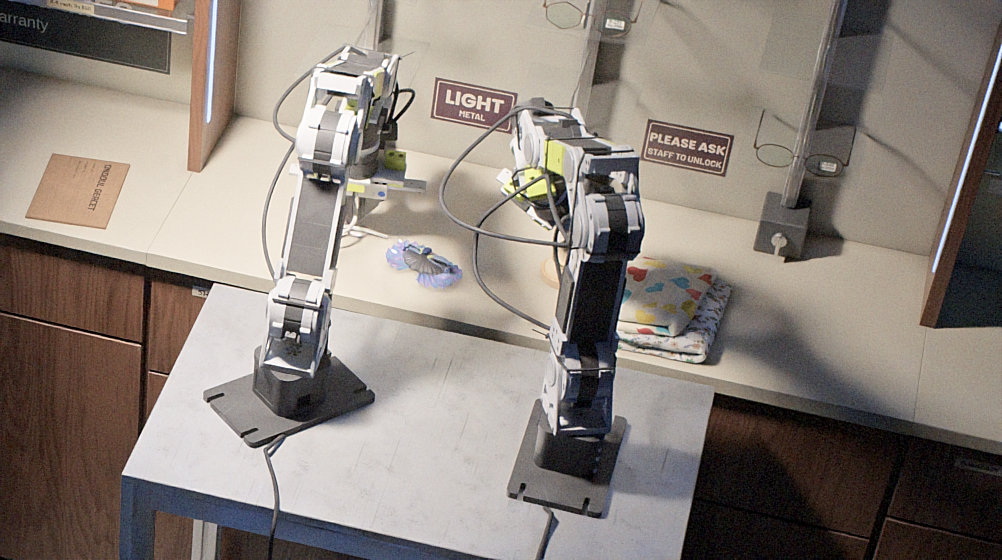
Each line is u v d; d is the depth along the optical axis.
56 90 3.873
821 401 3.296
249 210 3.623
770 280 3.509
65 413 3.811
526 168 3.213
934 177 3.476
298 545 3.819
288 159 3.731
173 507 3.174
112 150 3.742
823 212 3.574
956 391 3.317
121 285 3.606
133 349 3.677
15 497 3.970
